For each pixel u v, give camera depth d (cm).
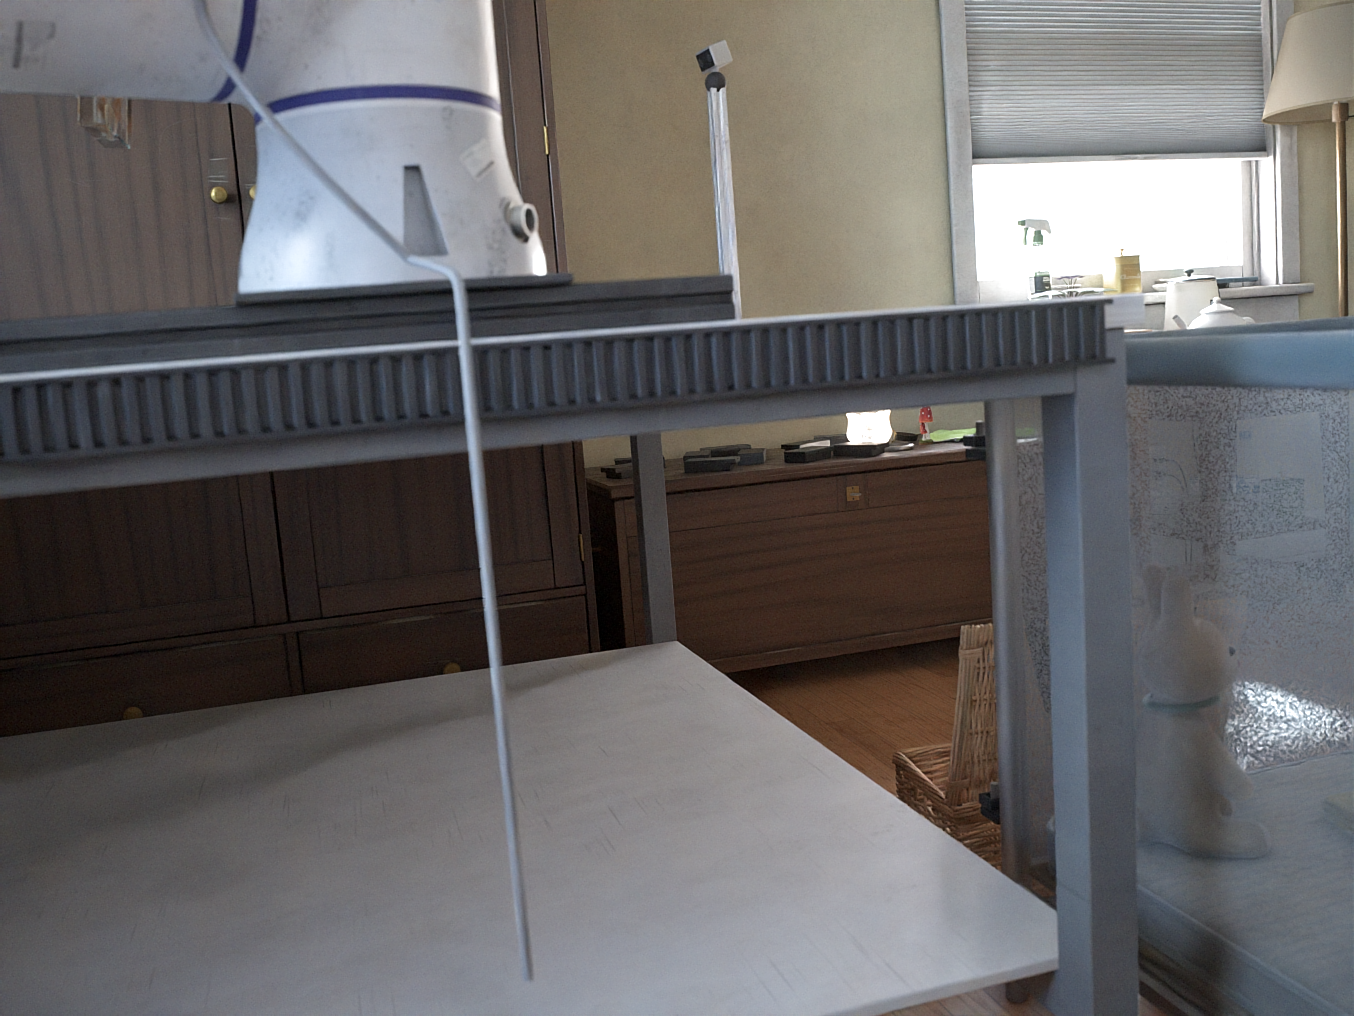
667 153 282.4
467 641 219.0
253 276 73.3
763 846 122.0
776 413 79.6
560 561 222.3
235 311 69.7
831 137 293.2
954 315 78.2
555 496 220.8
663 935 105.0
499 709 68.6
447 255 72.1
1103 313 81.4
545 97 212.8
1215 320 285.4
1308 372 81.6
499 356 70.1
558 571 222.4
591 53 275.0
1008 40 305.7
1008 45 306.1
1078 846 91.7
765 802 133.7
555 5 271.6
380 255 70.2
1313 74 296.9
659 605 209.3
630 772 146.6
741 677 269.6
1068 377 85.7
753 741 154.5
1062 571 89.9
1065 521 88.9
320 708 184.8
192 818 141.6
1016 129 308.9
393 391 68.6
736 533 246.5
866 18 292.5
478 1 75.4
